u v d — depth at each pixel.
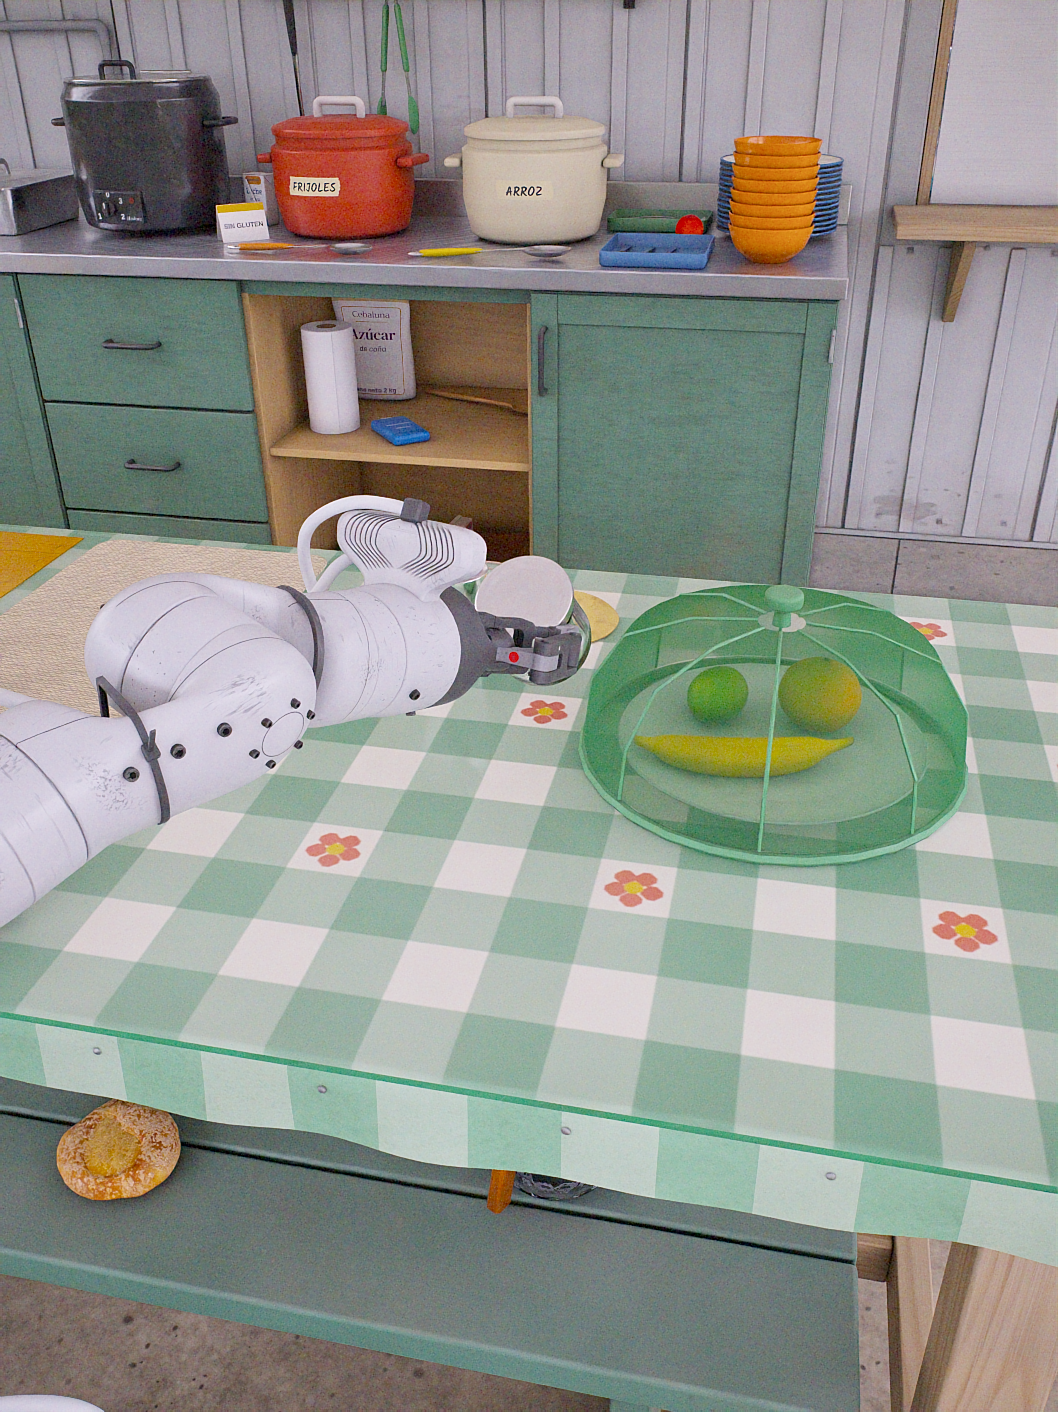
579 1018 0.809
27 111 2.995
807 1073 0.765
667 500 2.481
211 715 0.507
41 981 0.846
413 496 3.246
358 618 0.618
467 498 3.214
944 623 1.312
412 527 0.672
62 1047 0.825
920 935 0.877
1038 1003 0.816
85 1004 0.826
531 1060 0.777
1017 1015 0.807
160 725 0.497
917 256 2.718
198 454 2.662
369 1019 0.810
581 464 2.484
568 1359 0.927
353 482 3.185
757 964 0.852
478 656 0.710
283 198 2.568
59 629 1.317
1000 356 2.775
